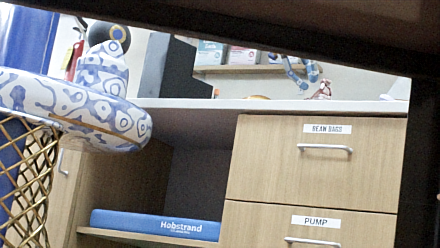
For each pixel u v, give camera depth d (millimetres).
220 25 952
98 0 943
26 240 1700
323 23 927
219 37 936
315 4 875
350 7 867
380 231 1831
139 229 2233
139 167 2596
